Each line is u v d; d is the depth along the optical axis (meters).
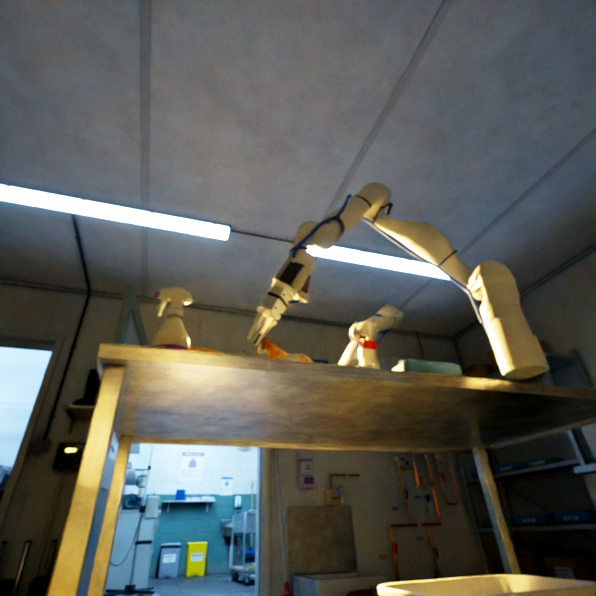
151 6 1.649
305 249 0.967
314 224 0.992
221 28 1.728
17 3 1.625
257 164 2.364
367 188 1.161
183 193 2.544
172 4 1.645
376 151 2.310
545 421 1.230
